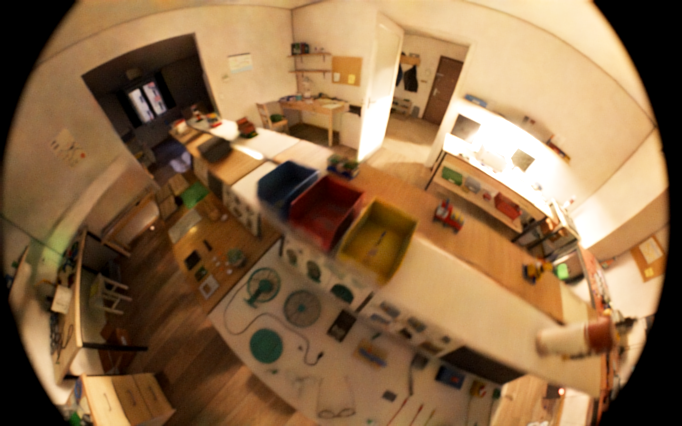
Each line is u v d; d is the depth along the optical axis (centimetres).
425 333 45.2
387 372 45.2
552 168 106.1
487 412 24.7
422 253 31.3
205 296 59.3
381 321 54.1
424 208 39.1
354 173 44.0
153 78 246.9
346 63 200.3
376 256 30.7
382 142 300.9
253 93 220.1
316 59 218.1
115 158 92.6
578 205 89.6
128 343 66.2
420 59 297.8
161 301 108.0
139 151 243.7
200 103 411.6
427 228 35.3
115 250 115.3
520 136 121.9
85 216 72.1
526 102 92.5
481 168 138.4
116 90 158.6
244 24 127.5
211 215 83.6
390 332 53.6
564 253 92.0
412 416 32.2
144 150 232.8
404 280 27.9
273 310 60.2
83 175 60.5
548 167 110.3
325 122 318.0
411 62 323.9
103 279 73.9
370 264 29.7
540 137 95.2
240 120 59.4
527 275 24.6
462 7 65.6
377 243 32.0
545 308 19.0
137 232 149.7
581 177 74.3
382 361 43.2
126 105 210.0
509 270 27.1
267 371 43.8
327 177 35.6
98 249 94.0
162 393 52.7
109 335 55.5
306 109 248.2
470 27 78.6
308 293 65.7
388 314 51.2
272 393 78.2
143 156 237.6
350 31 156.1
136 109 253.4
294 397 38.2
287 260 72.0
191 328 99.6
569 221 90.3
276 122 256.2
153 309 100.6
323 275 62.0
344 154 265.2
